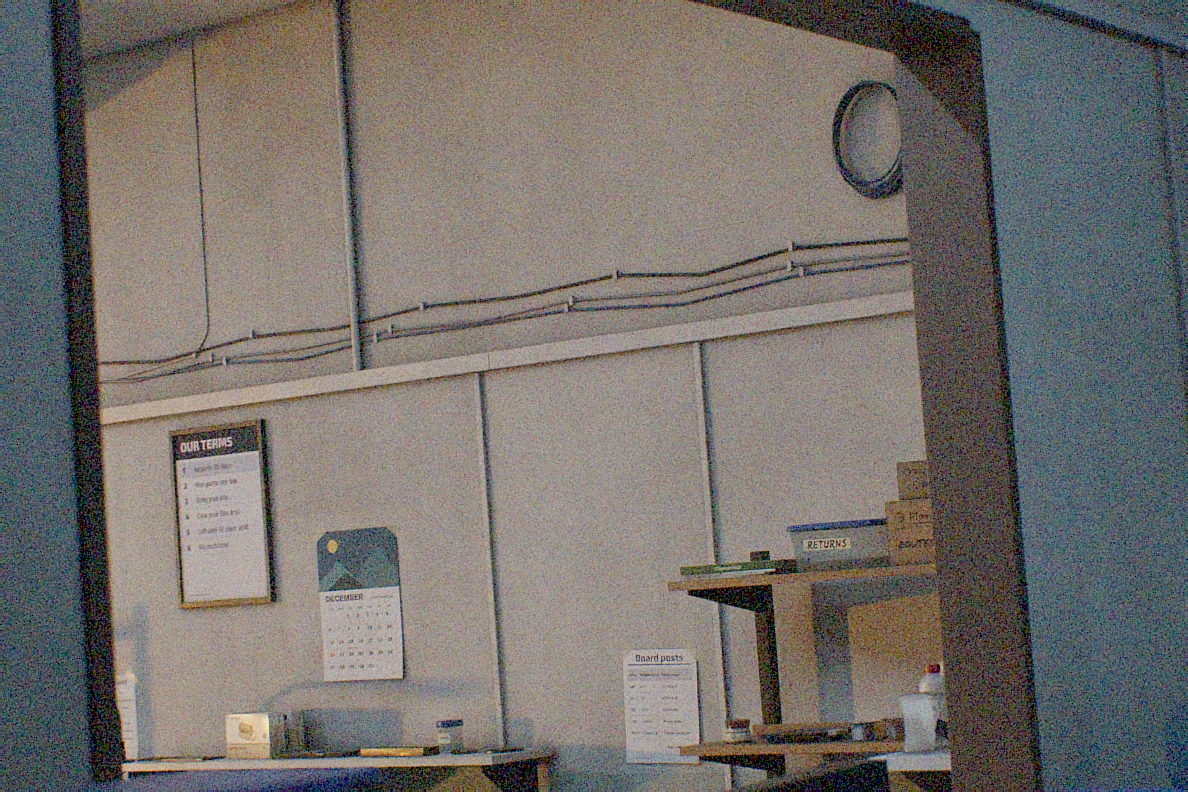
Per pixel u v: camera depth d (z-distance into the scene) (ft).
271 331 19.707
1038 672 9.833
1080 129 10.659
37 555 5.848
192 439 20.174
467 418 18.488
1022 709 9.710
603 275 17.764
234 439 19.889
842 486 16.548
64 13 6.063
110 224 20.848
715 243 17.194
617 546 17.643
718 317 17.167
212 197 20.132
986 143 9.900
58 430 5.939
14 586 5.783
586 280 17.826
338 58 19.251
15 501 5.812
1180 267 11.288
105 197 20.892
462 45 18.589
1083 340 10.468
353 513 19.148
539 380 18.091
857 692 16.447
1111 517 10.509
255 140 19.855
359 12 19.215
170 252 20.410
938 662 15.283
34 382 5.895
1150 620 10.715
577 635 17.839
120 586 20.688
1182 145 11.527
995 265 9.853
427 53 18.793
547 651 17.998
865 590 16.427
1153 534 10.829
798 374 16.771
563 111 18.008
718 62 17.209
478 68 18.492
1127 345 10.814
